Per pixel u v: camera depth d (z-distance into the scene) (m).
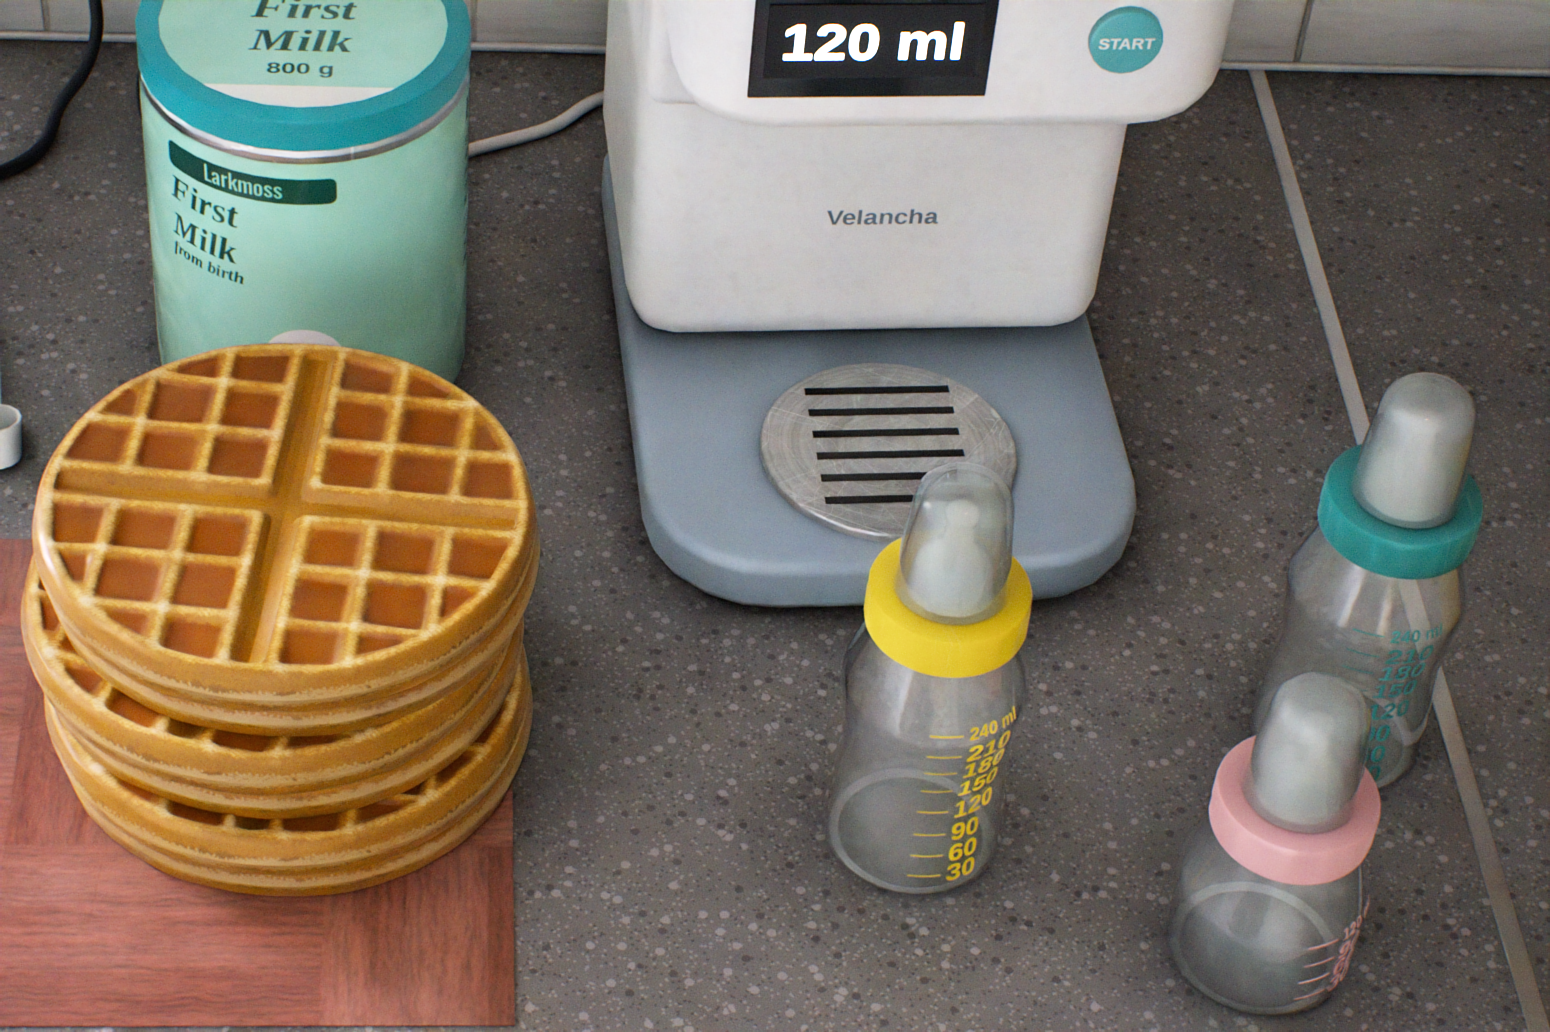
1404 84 1.554
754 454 1.284
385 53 1.226
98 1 1.458
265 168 1.207
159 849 1.122
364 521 1.121
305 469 1.144
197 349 1.287
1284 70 1.554
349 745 1.094
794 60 1.092
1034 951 1.147
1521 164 1.513
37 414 1.316
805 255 1.297
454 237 1.282
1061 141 1.271
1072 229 1.303
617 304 1.364
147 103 1.229
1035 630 1.265
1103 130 1.271
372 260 1.247
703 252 1.291
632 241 1.303
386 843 1.122
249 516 1.120
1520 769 1.228
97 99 1.473
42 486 1.124
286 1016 1.102
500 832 1.169
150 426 1.150
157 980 1.110
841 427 1.293
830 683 1.236
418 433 1.159
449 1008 1.110
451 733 1.130
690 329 1.322
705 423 1.295
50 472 1.129
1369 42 1.550
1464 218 1.479
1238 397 1.376
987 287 1.320
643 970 1.129
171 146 1.224
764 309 1.315
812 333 1.341
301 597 1.094
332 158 1.206
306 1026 1.101
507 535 1.121
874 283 1.312
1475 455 1.359
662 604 1.261
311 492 1.132
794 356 1.329
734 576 1.243
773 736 1.214
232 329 1.268
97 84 1.482
